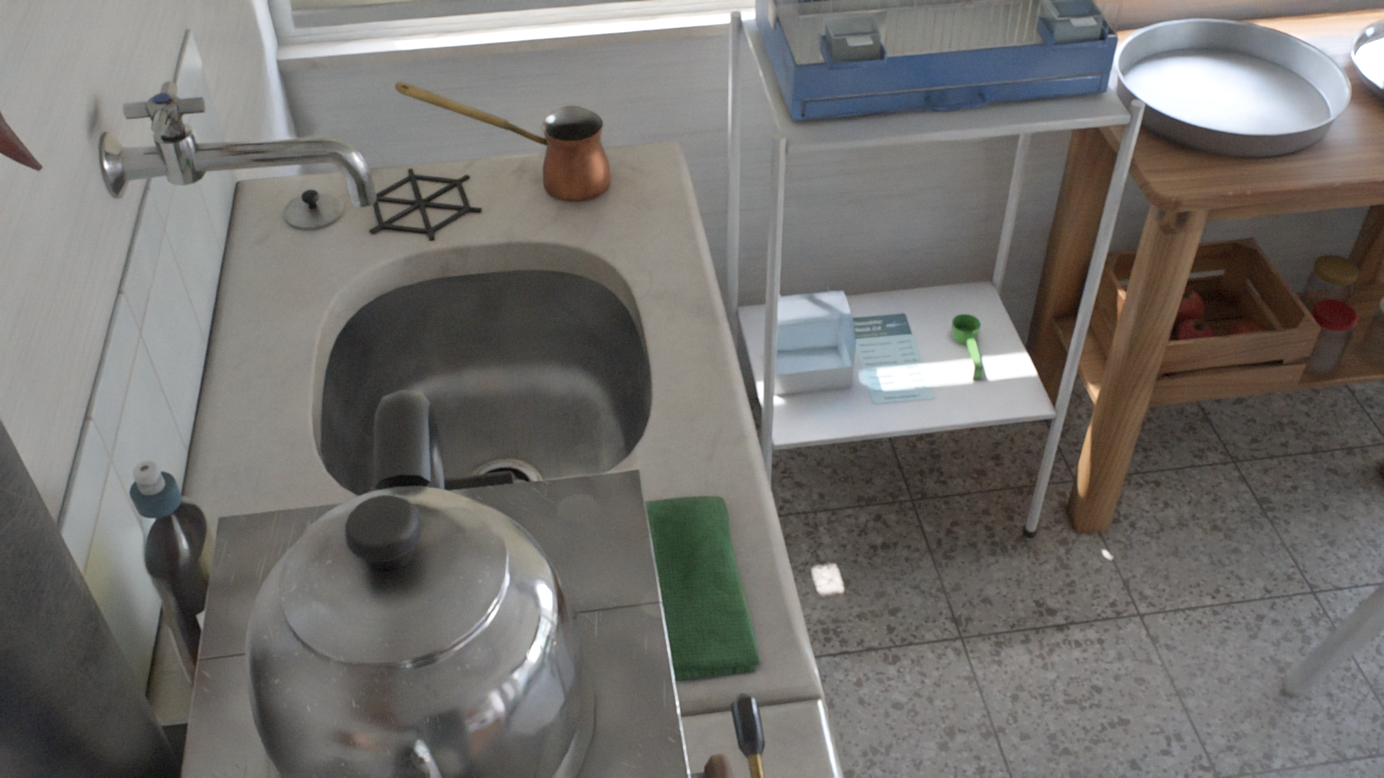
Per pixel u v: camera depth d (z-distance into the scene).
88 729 0.494
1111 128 1.871
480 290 1.504
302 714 0.470
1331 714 2.030
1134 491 2.365
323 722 0.467
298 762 0.483
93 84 1.098
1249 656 2.109
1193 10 2.100
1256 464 2.408
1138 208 2.363
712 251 2.291
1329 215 2.441
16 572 0.437
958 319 2.216
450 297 1.502
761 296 2.377
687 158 2.153
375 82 1.981
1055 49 1.645
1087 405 2.524
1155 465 2.410
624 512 0.643
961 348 2.197
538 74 2.011
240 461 1.228
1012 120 1.707
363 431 1.475
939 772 1.967
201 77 1.442
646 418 1.399
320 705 0.468
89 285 1.036
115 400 1.049
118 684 0.506
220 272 1.443
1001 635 2.144
